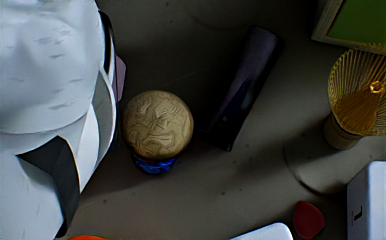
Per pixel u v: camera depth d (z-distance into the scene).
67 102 0.299
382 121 0.681
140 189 0.720
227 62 0.751
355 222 0.688
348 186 0.717
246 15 0.763
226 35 0.758
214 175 0.726
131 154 0.706
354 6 0.687
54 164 0.301
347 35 0.742
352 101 0.663
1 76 0.276
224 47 0.755
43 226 0.316
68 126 0.306
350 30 0.731
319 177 0.730
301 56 0.756
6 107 0.284
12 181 0.297
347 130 0.663
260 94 0.746
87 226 0.710
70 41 0.294
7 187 0.297
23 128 0.292
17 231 0.304
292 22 0.764
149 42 0.753
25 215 0.304
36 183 0.303
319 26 0.730
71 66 0.295
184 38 0.755
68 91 0.297
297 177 0.729
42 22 0.285
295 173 0.729
